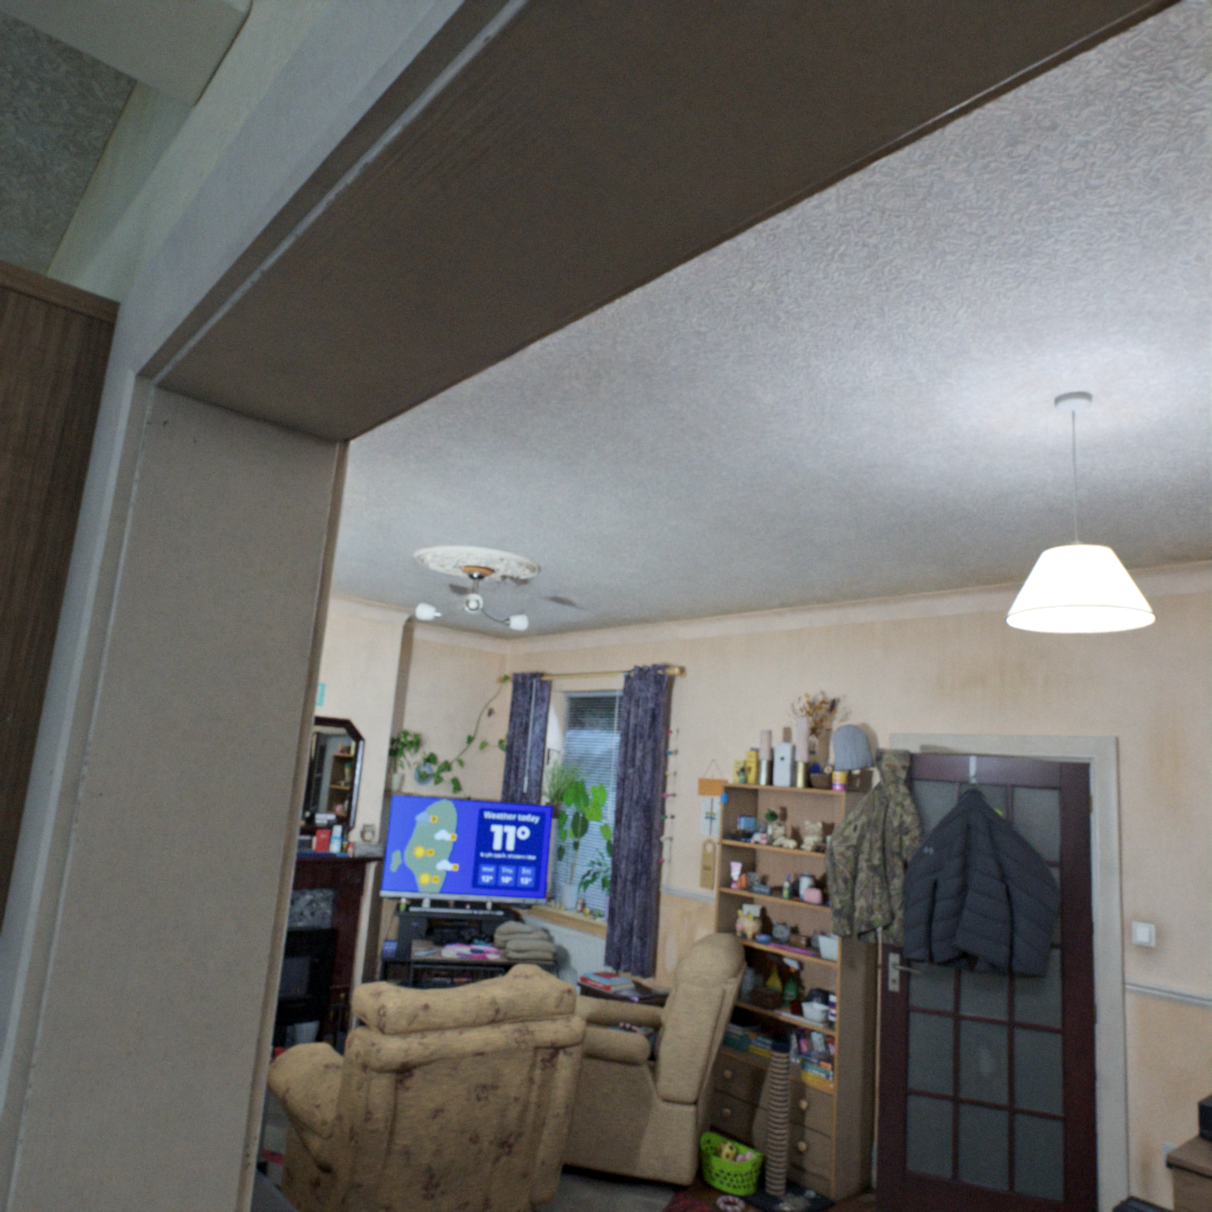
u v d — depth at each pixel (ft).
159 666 2.039
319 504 2.327
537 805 20.484
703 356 6.975
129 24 2.065
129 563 2.017
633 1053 13.068
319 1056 11.786
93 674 1.967
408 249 1.449
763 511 10.798
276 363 1.915
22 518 2.058
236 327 1.764
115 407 2.122
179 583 2.083
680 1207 12.453
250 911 2.122
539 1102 11.246
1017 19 0.936
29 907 1.882
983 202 4.927
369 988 10.829
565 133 1.157
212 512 2.147
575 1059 11.449
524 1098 11.045
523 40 1.013
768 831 15.593
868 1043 13.879
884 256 5.496
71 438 2.139
